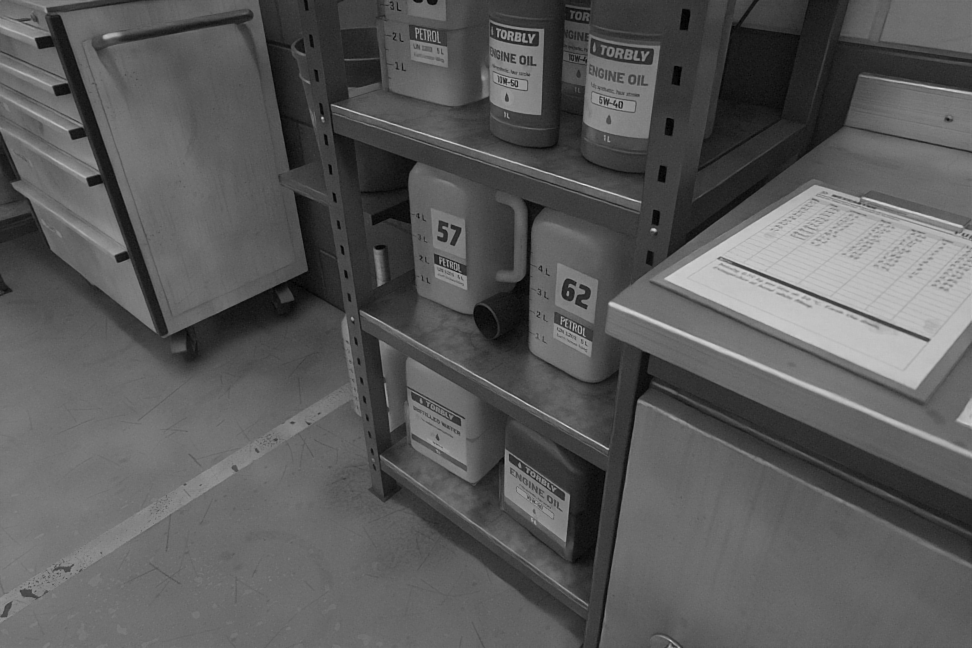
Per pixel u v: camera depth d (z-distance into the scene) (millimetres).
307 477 1616
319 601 1349
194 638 1288
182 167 1669
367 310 1262
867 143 889
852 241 659
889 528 517
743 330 548
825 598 589
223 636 1290
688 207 746
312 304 2232
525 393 1066
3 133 1969
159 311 1764
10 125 1857
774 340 536
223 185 1770
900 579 530
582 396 1059
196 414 1800
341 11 1576
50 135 1684
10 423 1778
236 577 1395
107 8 1423
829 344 523
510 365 1124
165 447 1702
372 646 1272
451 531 1485
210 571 1407
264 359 1993
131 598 1358
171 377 1928
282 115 1940
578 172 817
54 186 1857
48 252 2538
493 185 887
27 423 1777
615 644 848
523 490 1259
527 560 1259
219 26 1608
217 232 1808
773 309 563
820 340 528
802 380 496
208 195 1749
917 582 521
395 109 1021
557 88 844
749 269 617
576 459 1138
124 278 1797
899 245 652
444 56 980
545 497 1214
